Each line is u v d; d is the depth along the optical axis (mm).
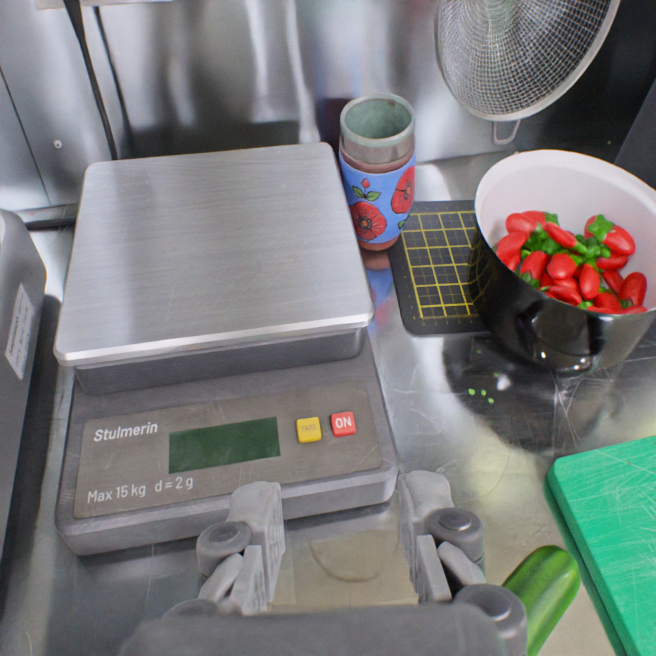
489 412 489
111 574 400
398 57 609
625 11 631
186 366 428
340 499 410
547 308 460
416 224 632
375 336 537
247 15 546
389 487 414
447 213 645
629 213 552
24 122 568
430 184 681
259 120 623
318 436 413
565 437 476
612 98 707
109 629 378
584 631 385
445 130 685
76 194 635
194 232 468
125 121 591
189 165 523
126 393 437
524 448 468
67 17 514
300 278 439
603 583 393
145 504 383
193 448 408
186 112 598
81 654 369
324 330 418
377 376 456
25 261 490
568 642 381
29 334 478
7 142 578
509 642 89
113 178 509
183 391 440
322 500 406
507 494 444
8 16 503
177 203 490
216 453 407
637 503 426
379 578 403
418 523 125
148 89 573
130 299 421
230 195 498
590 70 673
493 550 417
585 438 476
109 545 394
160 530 392
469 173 697
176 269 441
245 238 465
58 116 572
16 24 508
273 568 131
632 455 450
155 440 412
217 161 528
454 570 106
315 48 583
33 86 547
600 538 409
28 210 635
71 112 572
